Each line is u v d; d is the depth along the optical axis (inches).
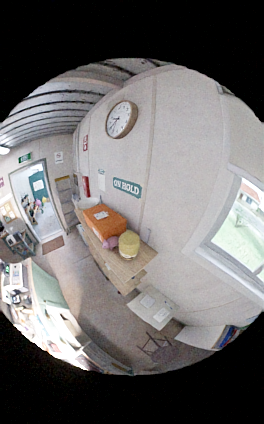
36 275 23.39
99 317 31.82
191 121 6.34
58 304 23.37
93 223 22.10
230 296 7.03
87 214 25.15
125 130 13.90
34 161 37.46
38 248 63.21
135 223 25.48
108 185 29.24
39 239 69.81
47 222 99.01
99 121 19.65
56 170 57.68
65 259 63.56
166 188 14.96
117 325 28.68
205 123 5.12
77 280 51.33
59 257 63.42
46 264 53.23
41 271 30.14
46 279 30.59
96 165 31.14
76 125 33.79
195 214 12.52
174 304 23.31
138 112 10.65
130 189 21.90
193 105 4.07
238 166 4.68
